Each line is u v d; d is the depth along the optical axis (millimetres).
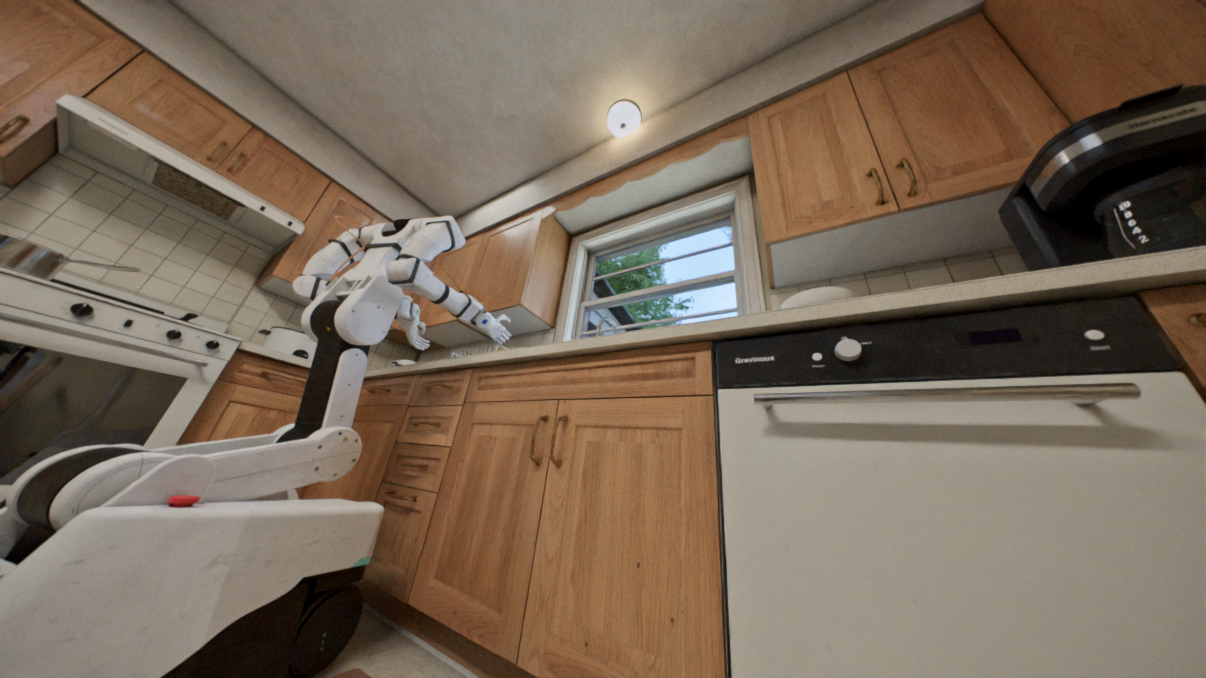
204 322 1671
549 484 853
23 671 436
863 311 607
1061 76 821
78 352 1051
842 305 630
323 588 743
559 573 750
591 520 755
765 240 1121
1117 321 458
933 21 1098
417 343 1565
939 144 953
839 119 1164
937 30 1108
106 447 642
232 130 1672
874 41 1191
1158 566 372
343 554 787
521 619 744
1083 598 388
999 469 462
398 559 1039
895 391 512
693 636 571
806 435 597
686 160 1524
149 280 1576
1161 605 362
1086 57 756
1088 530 405
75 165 1439
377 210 2250
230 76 1670
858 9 1291
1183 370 427
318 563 736
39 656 447
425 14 1460
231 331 1793
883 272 1164
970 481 471
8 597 448
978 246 1027
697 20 1375
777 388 655
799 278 1273
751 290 1398
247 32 1605
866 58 1198
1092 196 605
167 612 538
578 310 2026
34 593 459
